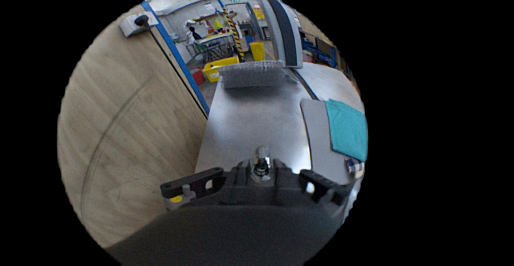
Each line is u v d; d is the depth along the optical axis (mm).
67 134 66
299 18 861
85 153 108
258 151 101
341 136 101
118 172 173
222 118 225
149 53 233
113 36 101
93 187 111
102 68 119
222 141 195
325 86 172
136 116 225
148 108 258
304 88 194
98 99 130
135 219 180
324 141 120
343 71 595
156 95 282
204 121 555
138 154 227
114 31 92
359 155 56
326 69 202
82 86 85
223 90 282
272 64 193
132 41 166
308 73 218
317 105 156
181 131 387
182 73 393
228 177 75
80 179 86
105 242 70
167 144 321
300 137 146
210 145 199
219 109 243
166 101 320
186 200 69
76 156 87
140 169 228
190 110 445
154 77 268
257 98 224
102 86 133
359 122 72
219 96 271
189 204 55
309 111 158
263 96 222
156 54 259
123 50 153
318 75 200
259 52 1720
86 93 100
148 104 258
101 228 87
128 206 175
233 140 188
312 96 179
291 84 215
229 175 78
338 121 114
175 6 2049
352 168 63
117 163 174
